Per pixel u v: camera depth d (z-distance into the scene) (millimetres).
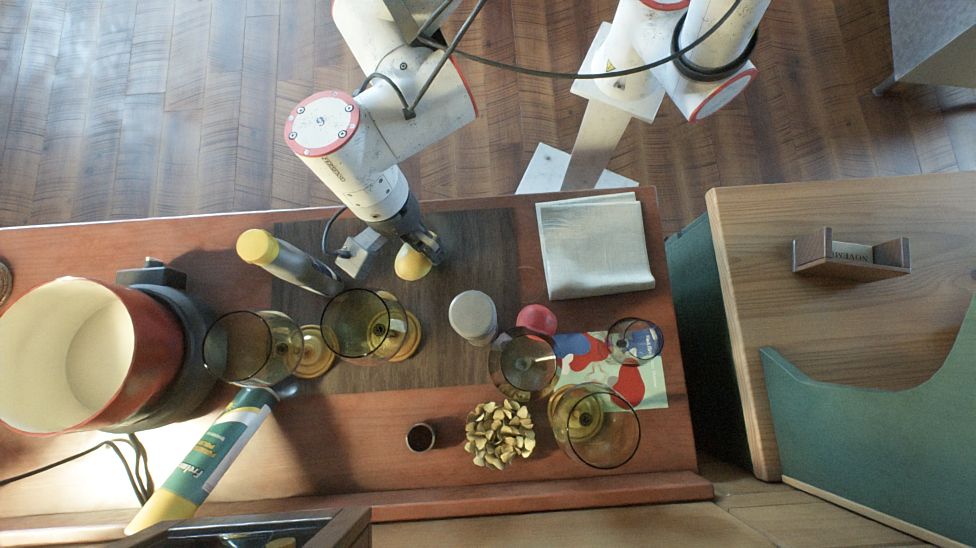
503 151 1729
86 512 645
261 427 676
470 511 580
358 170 446
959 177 732
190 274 728
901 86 1775
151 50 1840
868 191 728
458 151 1731
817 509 528
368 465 663
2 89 1806
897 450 447
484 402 681
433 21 420
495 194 1691
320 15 1869
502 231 738
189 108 1780
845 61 1801
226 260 733
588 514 564
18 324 566
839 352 673
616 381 686
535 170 1697
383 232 569
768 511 533
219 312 715
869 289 694
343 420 677
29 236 745
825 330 681
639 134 1740
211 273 728
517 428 659
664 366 691
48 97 1797
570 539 488
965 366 376
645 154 1721
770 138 1731
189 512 539
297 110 435
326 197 1694
